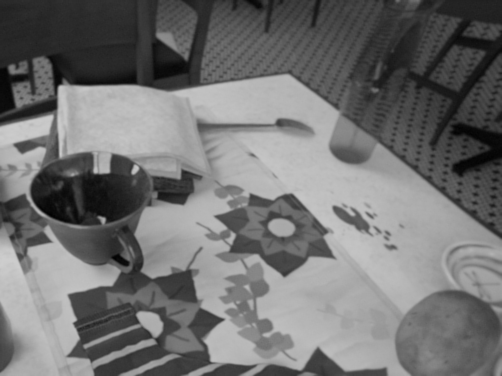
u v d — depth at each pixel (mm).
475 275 426
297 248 455
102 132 498
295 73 2358
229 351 380
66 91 532
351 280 429
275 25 2795
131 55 1406
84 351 379
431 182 532
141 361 370
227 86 665
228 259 445
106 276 430
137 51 884
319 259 446
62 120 513
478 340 311
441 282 431
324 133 590
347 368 371
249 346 383
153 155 476
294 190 512
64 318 400
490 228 482
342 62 2470
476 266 433
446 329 313
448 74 2352
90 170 424
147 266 438
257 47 2564
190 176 503
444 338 313
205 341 386
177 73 1403
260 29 2746
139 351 374
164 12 2908
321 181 524
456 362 314
